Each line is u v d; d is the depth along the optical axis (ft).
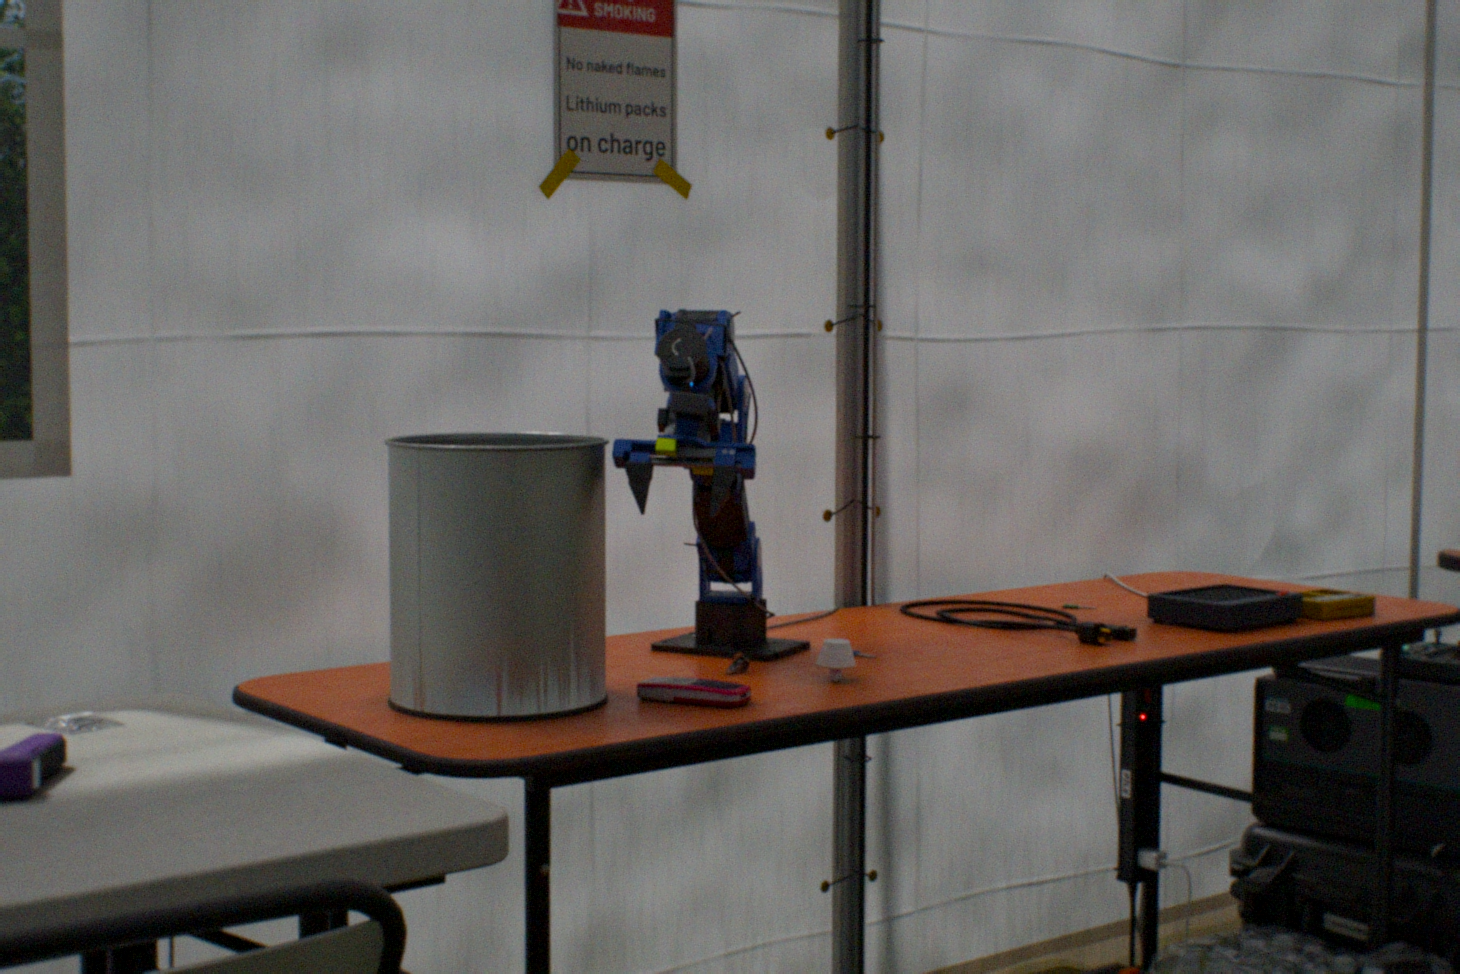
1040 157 11.258
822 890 10.611
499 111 9.148
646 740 7.312
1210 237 12.172
